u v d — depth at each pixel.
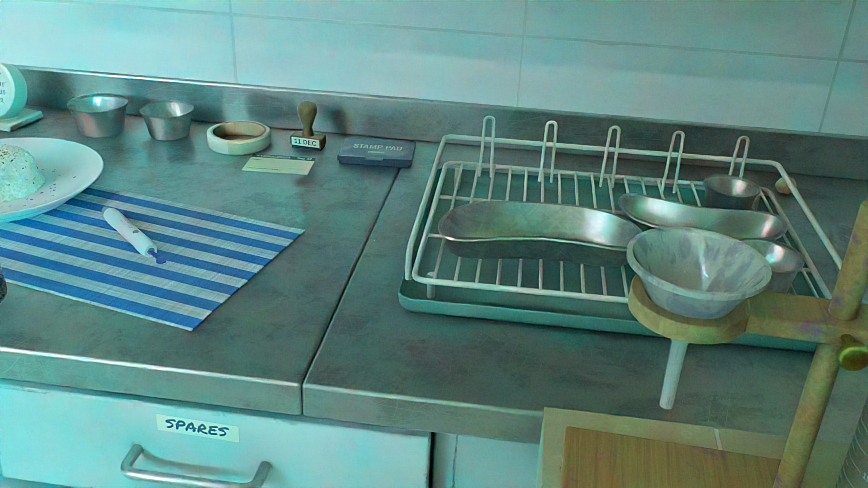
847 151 1.112
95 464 0.776
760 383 0.720
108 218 0.910
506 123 1.160
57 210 0.949
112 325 0.757
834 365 0.477
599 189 1.050
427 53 1.146
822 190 1.094
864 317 0.467
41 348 0.722
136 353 0.722
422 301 0.783
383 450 0.719
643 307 0.468
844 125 1.113
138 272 0.837
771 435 0.630
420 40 1.139
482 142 0.983
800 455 0.509
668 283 0.505
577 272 0.873
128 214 0.948
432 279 0.786
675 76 1.114
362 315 0.788
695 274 0.504
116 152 1.109
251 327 0.763
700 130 1.127
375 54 1.157
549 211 0.864
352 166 1.100
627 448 0.591
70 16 1.193
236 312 0.784
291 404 0.704
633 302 0.478
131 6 1.175
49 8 1.192
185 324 0.760
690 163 1.150
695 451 0.591
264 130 1.149
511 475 0.739
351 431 0.715
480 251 0.805
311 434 0.722
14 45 1.226
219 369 0.706
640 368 0.732
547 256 0.815
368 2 1.125
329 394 0.694
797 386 0.718
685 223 0.889
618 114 1.149
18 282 0.811
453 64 1.148
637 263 0.895
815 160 1.124
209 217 0.949
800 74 1.090
